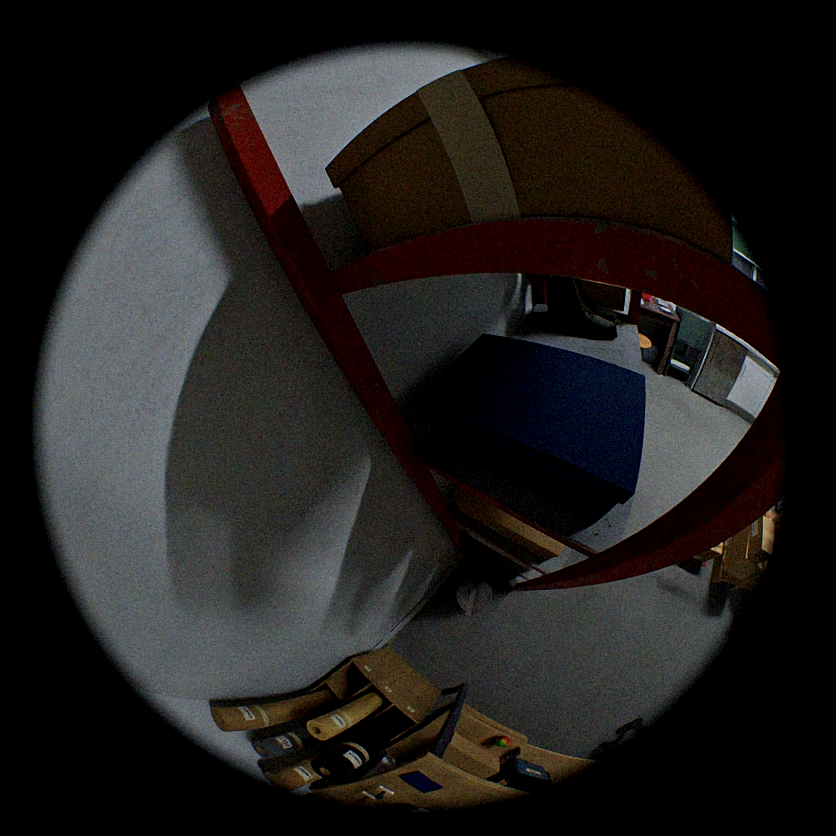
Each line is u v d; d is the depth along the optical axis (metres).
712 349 0.707
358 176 0.127
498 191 0.087
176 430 0.162
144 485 0.133
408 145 0.082
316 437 0.313
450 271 0.117
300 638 0.430
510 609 0.979
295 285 0.191
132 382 0.105
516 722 0.407
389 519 0.528
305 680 0.549
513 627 0.895
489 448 0.329
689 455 0.914
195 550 0.197
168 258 0.089
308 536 0.358
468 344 0.514
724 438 0.685
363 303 0.289
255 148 0.061
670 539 0.075
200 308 0.144
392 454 0.452
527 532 0.473
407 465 0.424
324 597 0.448
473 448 0.366
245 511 0.256
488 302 0.518
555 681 0.536
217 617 0.227
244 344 0.198
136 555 0.113
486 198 0.097
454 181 0.098
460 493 0.610
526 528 0.481
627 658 0.390
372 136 0.079
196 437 0.184
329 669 0.664
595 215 0.061
